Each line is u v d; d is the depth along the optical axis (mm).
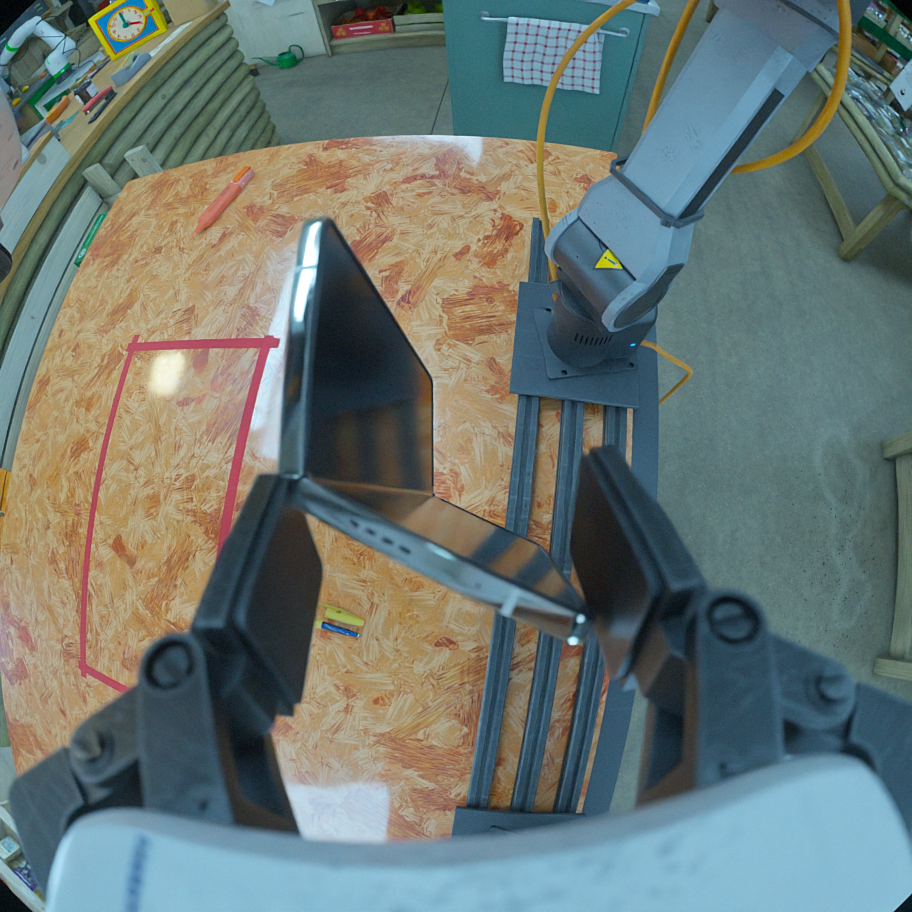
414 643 391
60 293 738
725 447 1318
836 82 85
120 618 402
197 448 443
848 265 1481
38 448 459
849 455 1284
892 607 1133
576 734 345
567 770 337
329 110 1795
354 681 384
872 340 1388
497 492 419
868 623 1134
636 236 247
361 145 539
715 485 1292
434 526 110
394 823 346
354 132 1728
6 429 636
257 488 80
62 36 866
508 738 366
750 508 1268
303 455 85
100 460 447
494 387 442
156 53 745
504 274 472
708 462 1310
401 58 1907
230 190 517
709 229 1521
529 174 509
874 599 1152
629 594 67
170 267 508
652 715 62
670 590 57
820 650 1135
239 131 1327
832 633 1144
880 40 1038
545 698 356
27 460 456
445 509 179
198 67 936
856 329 1401
